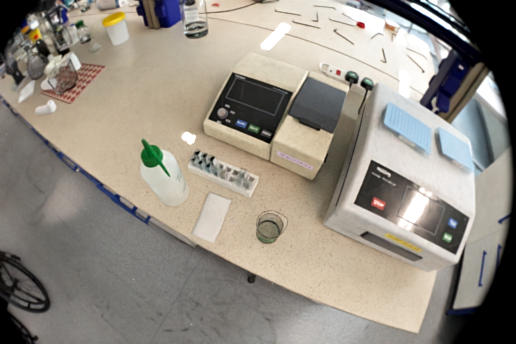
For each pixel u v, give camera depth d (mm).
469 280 953
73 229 1402
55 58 835
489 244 889
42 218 1427
